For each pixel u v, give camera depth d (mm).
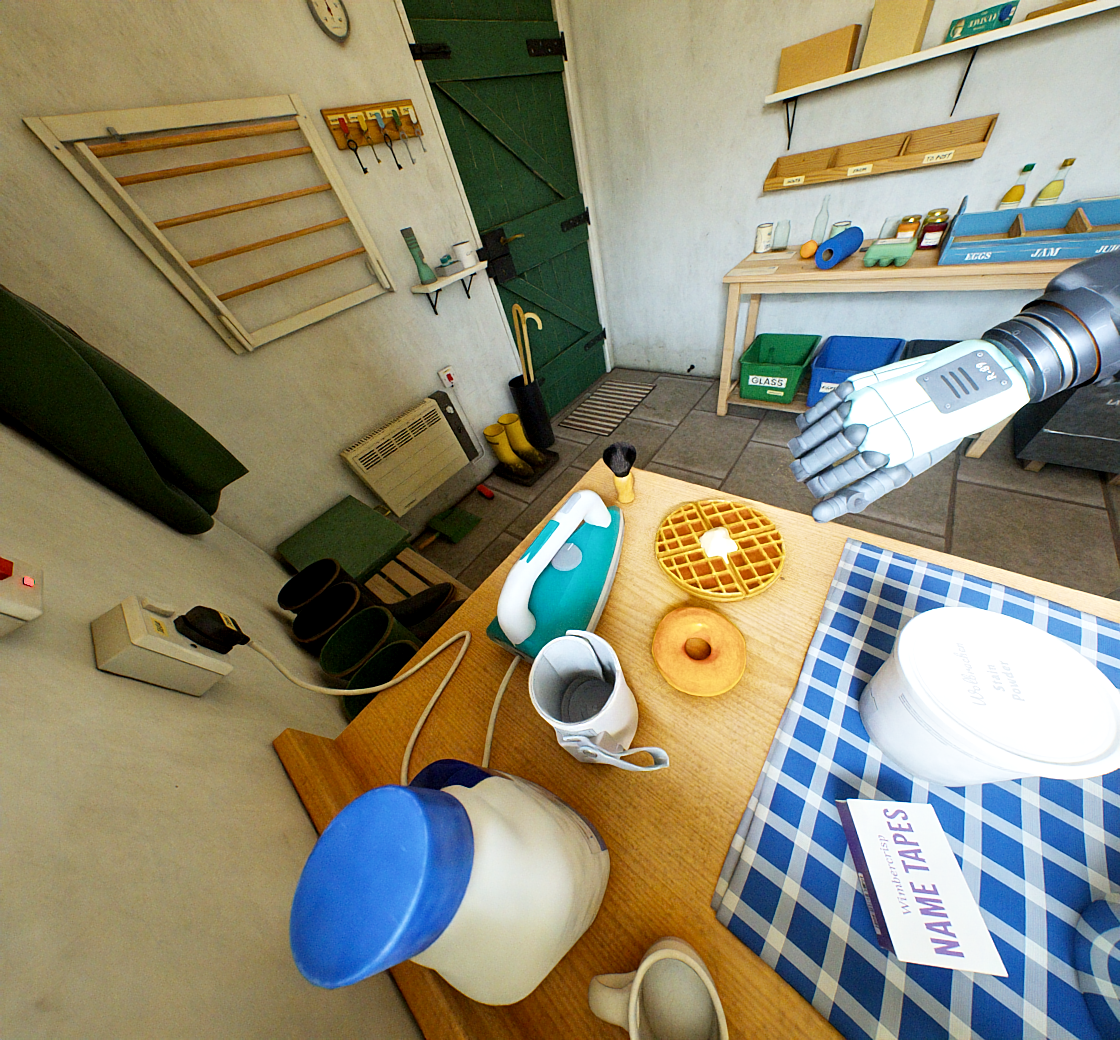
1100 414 1292
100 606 359
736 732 349
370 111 1253
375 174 1335
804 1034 231
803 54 1306
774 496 1710
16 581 260
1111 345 197
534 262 2029
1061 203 1319
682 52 1596
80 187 885
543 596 413
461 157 1568
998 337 226
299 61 1099
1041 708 218
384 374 1589
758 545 471
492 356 2012
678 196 1966
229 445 1259
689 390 2535
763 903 269
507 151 1721
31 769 193
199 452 767
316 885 135
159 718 288
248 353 1221
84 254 919
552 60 1729
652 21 1584
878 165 1405
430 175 1478
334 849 141
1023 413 1604
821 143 1547
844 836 286
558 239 2111
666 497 590
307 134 1124
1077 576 1207
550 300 2219
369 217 1363
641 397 2587
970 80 1256
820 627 398
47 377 585
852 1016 230
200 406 1172
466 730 400
